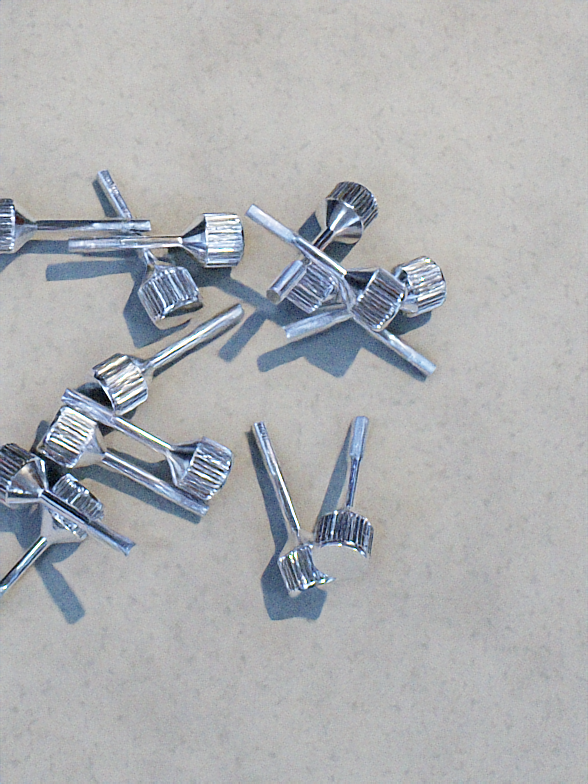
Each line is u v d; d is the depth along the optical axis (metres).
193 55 0.389
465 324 0.369
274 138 0.382
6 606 0.339
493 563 0.349
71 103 0.382
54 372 0.358
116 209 0.369
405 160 0.383
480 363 0.366
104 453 0.345
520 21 0.399
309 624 0.341
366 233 0.375
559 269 0.375
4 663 0.334
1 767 0.326
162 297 0.354
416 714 0.336
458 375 0.364
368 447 0.357
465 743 0.334
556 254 0.377
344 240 0.365
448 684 0.338
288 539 0.341
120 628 0.338
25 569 0.337
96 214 0.372
